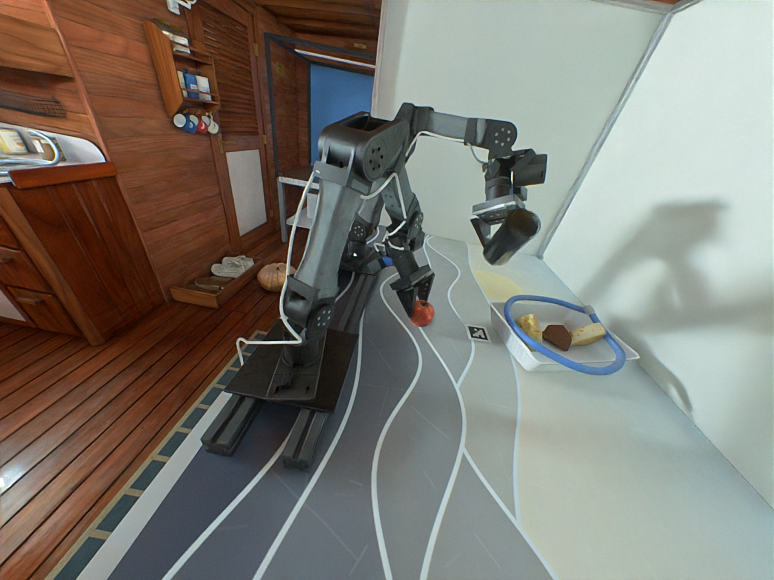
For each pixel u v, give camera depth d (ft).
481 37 3.013
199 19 5.462
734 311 1.778
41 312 4.307
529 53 3.042
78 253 4.209
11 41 3.141
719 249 1.931
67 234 4.023
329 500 1.148
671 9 2.700
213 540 0.987
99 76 4.019
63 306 4.251
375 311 2.353
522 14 2.878
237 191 7.782
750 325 1.686
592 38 2.920
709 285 1.948
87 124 4.104
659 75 2.749
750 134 1.884
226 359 5.046
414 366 1.883
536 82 3.175
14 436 3.485
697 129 2.257
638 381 2.160
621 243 2.802
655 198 2.516
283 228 9.349
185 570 0.914
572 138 3.441
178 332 5.397
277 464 1.229
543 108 3.304
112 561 0.910
